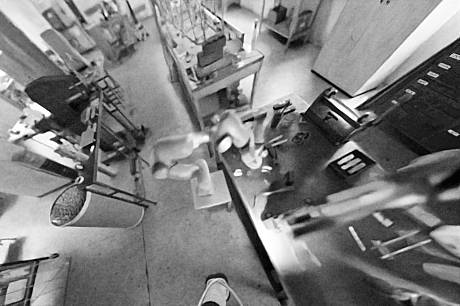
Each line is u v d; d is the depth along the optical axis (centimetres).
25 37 331.1
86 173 117.5
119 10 418.4
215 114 224.6
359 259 68.6
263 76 265.0
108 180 255.7
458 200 129.0
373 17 151.6
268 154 103.9
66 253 213.7
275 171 97.2
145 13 593.6
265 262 129.1
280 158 100.2
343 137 89.2
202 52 151.8
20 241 248.7
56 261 212.4
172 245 178.1
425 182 26.2
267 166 99.0
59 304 183.8
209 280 144.3
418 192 25.8
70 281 193.2
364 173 83.1
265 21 302.6
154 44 463.7
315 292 67.7
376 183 39.1
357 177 83.2
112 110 207.3
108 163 273.1
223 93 240.7
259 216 88.0
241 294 140.7
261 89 252.2
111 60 495.8
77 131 212.5
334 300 65.0
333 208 57.3
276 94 238.3
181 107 289.5
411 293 51.9
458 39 108.7
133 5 565.1
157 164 55.2
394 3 135.8
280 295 117.2
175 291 156.4
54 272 205.4
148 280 168.3
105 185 123.5
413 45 146.8
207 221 179.4
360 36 166.5
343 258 70.2
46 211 263.6
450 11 124.9
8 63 357.5
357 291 64.4
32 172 221.6
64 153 178.1
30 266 185.8
